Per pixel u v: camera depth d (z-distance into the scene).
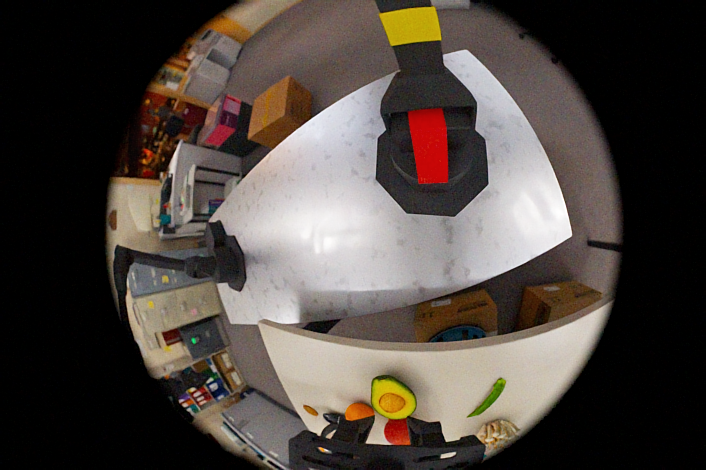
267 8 1.265
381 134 0.313
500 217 0.251
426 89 0.123
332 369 0.273
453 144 0.190
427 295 0.302
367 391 0.249
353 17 0.989
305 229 0.394
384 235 0.329
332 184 0.365
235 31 1.511
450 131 0.159
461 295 0.820
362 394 0.253
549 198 0.208
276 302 0.448
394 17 0.065
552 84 0.465
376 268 0.336
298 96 1.004
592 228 0.472
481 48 0.647
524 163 0.225
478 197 0.265
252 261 0.480
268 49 1.484
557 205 0.200
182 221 0.921
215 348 1.638
